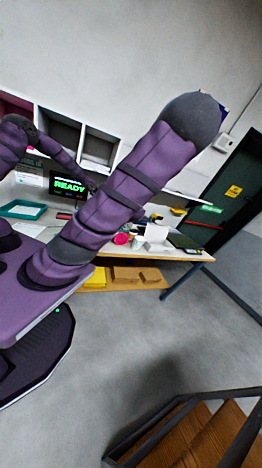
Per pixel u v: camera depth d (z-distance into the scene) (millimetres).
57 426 659
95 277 1305
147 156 199
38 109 619
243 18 715
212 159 1197
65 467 578
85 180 716
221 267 2185
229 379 1038
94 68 715
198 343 1226
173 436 595
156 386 888
